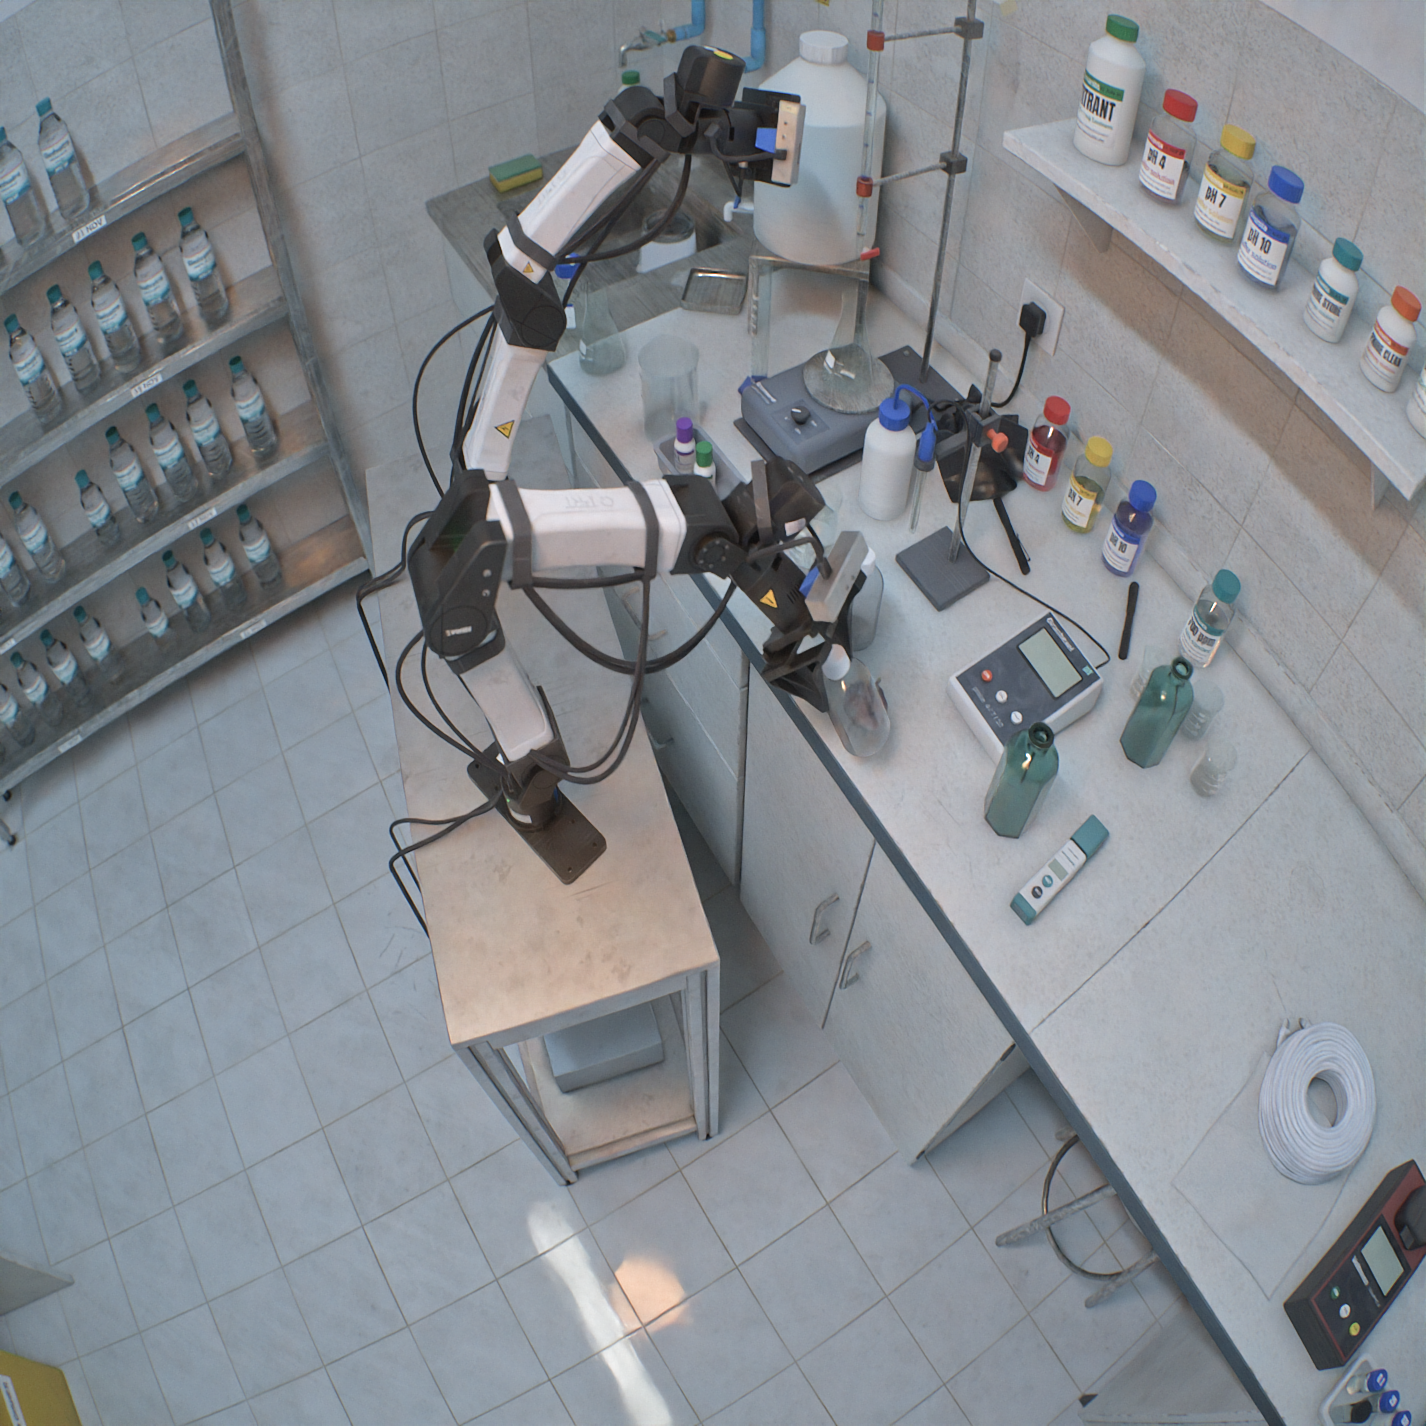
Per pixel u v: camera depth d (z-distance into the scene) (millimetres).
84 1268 1530
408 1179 1715
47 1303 1467
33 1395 1214
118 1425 1346
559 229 1052
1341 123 758
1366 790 1091
